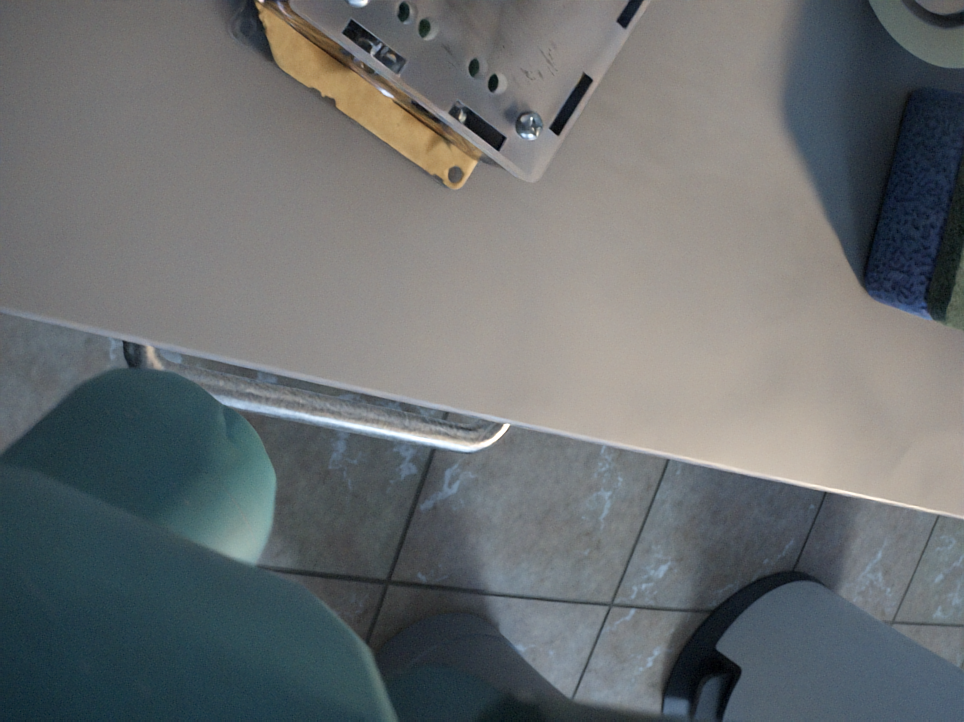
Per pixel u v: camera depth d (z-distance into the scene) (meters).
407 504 1.195
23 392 0.933
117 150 0.192
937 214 0.288
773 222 0.284
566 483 1.305
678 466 1.397
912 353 0.335
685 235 0.270
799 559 1.599
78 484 0.077
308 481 1.121
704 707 1.479
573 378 0.265
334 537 1.158
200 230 0.206
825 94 0.281
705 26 0.253
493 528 1.268
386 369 0.237
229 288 0.212
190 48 0.193
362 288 0.228
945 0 0.264
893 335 0.327
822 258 0.299
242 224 0.210
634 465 1.355
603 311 0.263
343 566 1.176
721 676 1.475
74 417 0.082
